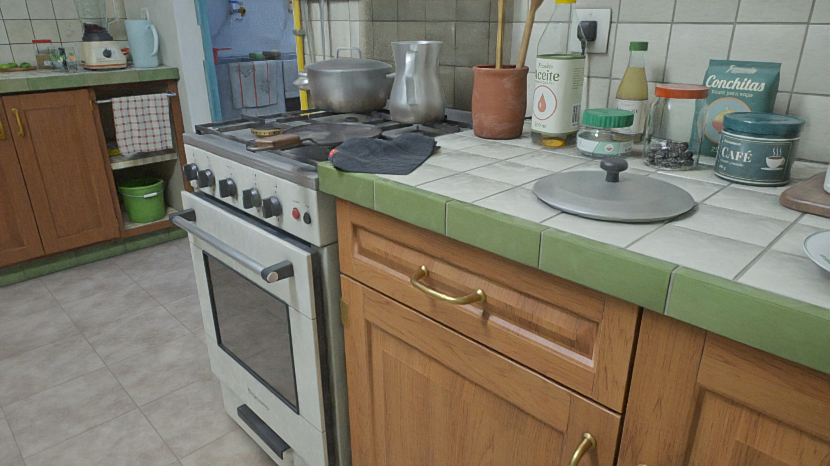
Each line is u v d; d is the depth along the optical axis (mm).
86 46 2494
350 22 1663
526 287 695
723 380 544
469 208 708
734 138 791
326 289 1049
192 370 1879
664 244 595
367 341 1004
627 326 605
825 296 484
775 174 778
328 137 1103
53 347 2014
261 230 1106
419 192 772
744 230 631
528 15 1012
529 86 1273
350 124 1229
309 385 1122
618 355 624
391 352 957
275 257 1079
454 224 731
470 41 1360
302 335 1085
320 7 1681
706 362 552
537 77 999
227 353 1410
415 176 849
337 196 915
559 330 677
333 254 1032
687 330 557
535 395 734
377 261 925
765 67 878
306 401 1153
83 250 2662
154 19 2719
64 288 2450
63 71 2496
